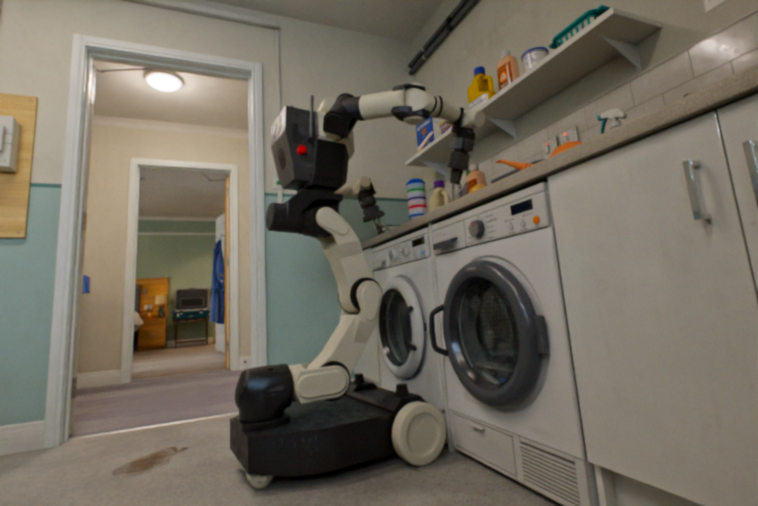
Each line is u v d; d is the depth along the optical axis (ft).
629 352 2.907
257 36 8.737
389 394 5.098
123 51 7.629
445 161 8.680
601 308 3.112
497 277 3.971
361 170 9.098
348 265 5.437
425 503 3.744
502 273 3.949
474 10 7.877
